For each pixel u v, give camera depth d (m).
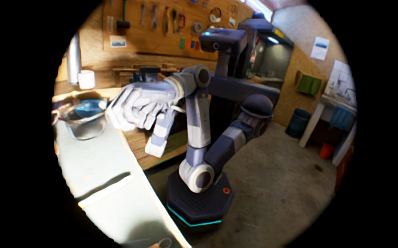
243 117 0.528
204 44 0.527
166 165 1.406
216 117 0.815
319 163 1.775
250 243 0.838
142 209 0.236
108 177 0.280
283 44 2.446
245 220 1.000
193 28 1.433
